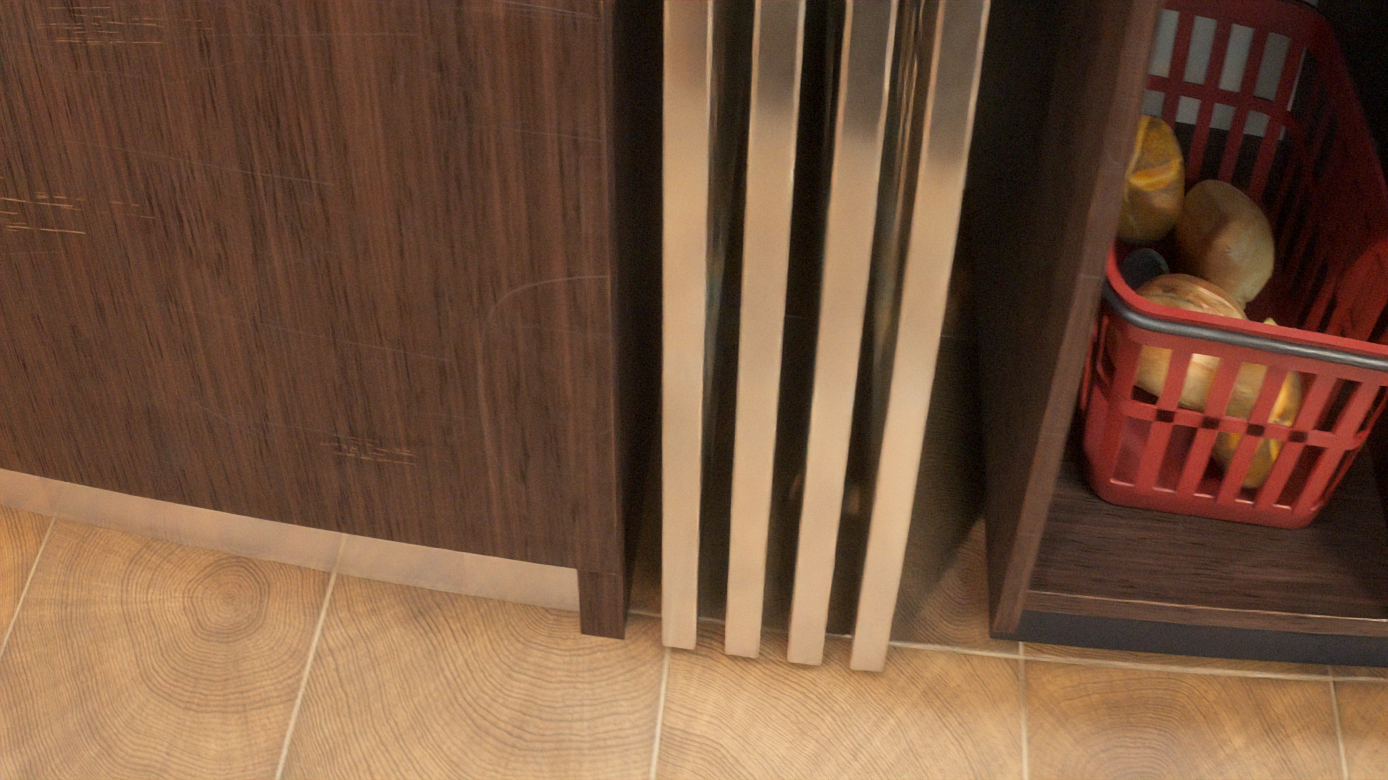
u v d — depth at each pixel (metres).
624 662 1.105
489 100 0.794
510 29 0.763
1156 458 1.001
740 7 1.352
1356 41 1.157
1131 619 1.087
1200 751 1.049
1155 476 1.015
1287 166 1.212
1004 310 1.067
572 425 0.945
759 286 0.864
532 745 1.055
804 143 1.482
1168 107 1.241
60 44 0.803
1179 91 1.231
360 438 0.983
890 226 1.121
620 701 1.082
